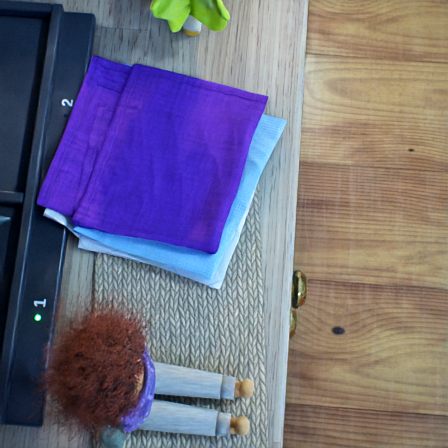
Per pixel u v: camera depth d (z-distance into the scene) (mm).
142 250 787
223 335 779
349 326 1352
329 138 1436
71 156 808
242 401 764
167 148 816
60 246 792
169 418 738
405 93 1457
